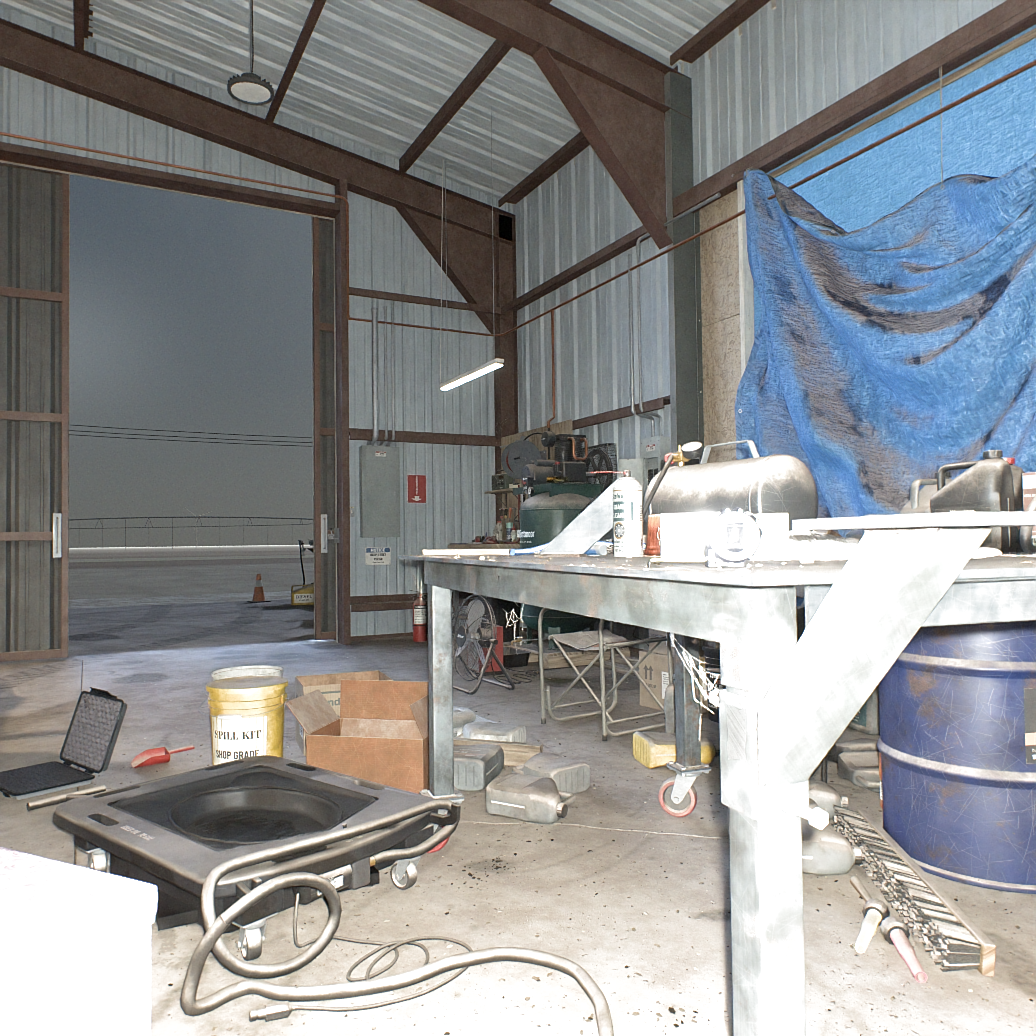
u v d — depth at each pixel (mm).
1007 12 3729
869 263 4381
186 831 2049
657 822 2650
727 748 960
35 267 6696
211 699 3170
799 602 4713
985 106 4017
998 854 2118
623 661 5836
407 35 6232
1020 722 2109
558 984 1689
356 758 3011
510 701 4692
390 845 2000
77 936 1312
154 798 2315
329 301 7829
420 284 8110
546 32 5497
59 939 1285
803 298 4782
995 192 3667
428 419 8103
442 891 2148
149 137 6991
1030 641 2110
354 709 3335
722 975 1716
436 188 8096
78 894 1412
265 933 1928
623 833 2555
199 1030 1546
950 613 1010
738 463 1887
